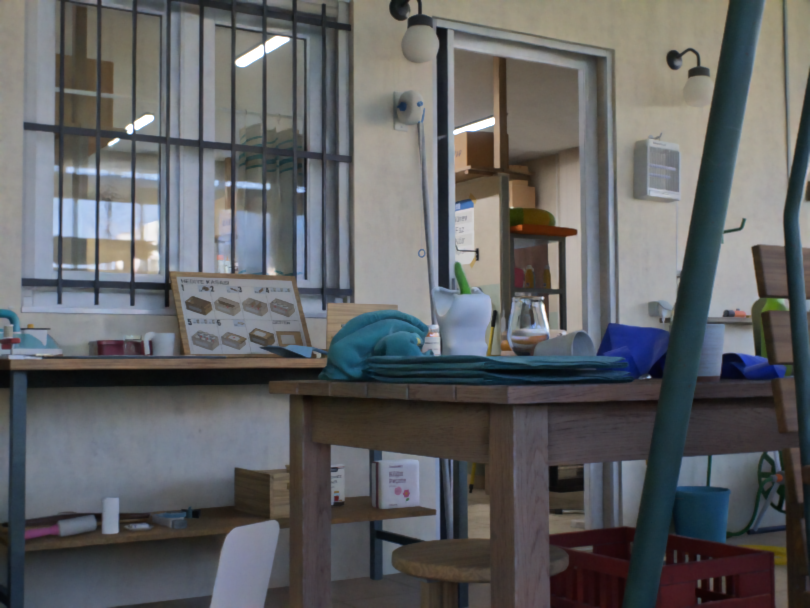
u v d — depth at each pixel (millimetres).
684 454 1697
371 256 4179
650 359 2064
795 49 5478
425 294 4295
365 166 4185
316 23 4124
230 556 2374
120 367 2963
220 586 2366
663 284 4943
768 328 1266
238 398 3876
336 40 4213
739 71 1186
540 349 1911
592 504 4825
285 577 3934
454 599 2091
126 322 3684
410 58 4140
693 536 4683
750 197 5260
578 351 1938
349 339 1995
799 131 1211
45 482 3524
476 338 2172
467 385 1559
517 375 1635
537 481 1527
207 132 3999
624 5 4904
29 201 3573
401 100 4216
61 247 3589
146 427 3702
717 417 1737
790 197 1219
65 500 3554
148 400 3710
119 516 3368
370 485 4075
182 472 3758
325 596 2073
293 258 4019
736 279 5184
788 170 5394
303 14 4202
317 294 4072
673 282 4975
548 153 10695
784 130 5407
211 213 3992
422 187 4260
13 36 3541
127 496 3657
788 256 1218
